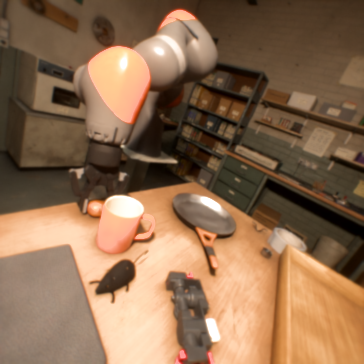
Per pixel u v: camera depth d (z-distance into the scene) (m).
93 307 0.283
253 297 0.414
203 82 2.804
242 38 2.672
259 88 2.555
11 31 1.690
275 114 2.470
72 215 0.438
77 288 0.280
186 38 0.596
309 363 0.317
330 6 2.112
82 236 0.394
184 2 2.833
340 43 2.078
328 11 2.124
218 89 2.625
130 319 0.287
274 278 0.499
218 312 0.351
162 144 3.592
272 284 0.475
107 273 0.314
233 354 0.295
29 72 1.661
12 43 1.728
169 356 0.263
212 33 2.927
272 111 2.489
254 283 0.454
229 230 0.620
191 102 2.837
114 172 0.468
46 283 0.271
